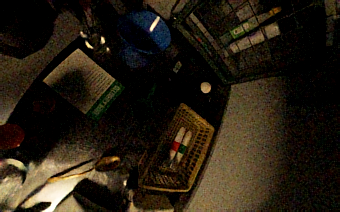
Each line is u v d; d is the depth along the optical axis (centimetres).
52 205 13.9
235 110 42.0
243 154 28.6
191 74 41.7
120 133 27.9
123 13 11.4
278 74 29.5
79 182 19.6
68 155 19.3
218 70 46.7
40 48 18.7
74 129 21.0
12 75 14.3
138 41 31.9
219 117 42.9
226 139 37.5
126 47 30.3
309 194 9.7
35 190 12.4
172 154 33.5
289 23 35.1
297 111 20.9
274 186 16.5
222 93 50.3
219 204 23.6
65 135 19.6
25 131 13.7
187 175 36.7
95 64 24.9
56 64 18.9
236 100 44.6
